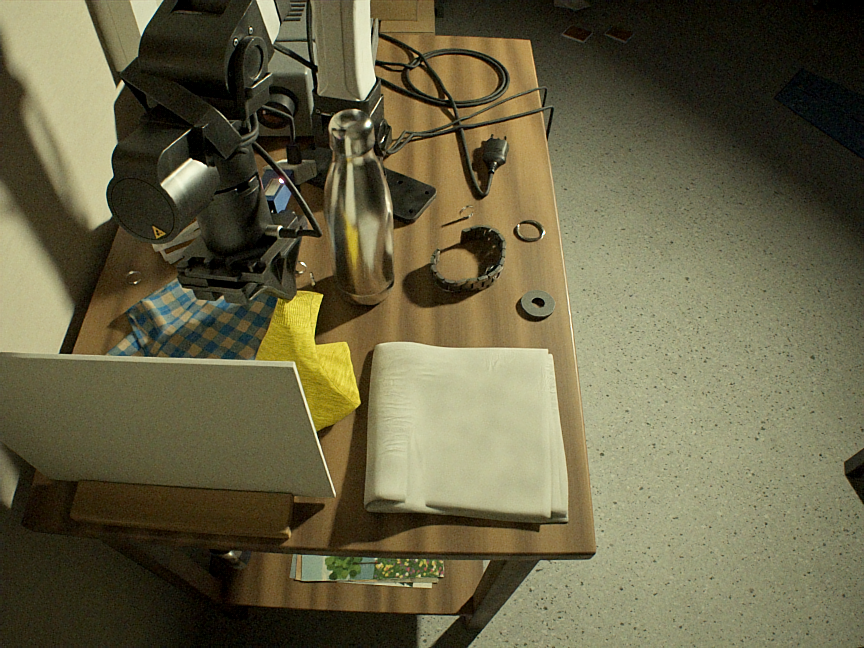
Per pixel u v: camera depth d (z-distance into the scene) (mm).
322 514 620
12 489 625
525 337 739
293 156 569
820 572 1337
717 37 2566
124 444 525
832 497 1439
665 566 1351
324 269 785
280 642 1247
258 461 545
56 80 669
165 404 455
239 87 407
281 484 594
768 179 2055
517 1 2634
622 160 2064
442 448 656
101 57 768
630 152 2089
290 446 514
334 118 558
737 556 1362
